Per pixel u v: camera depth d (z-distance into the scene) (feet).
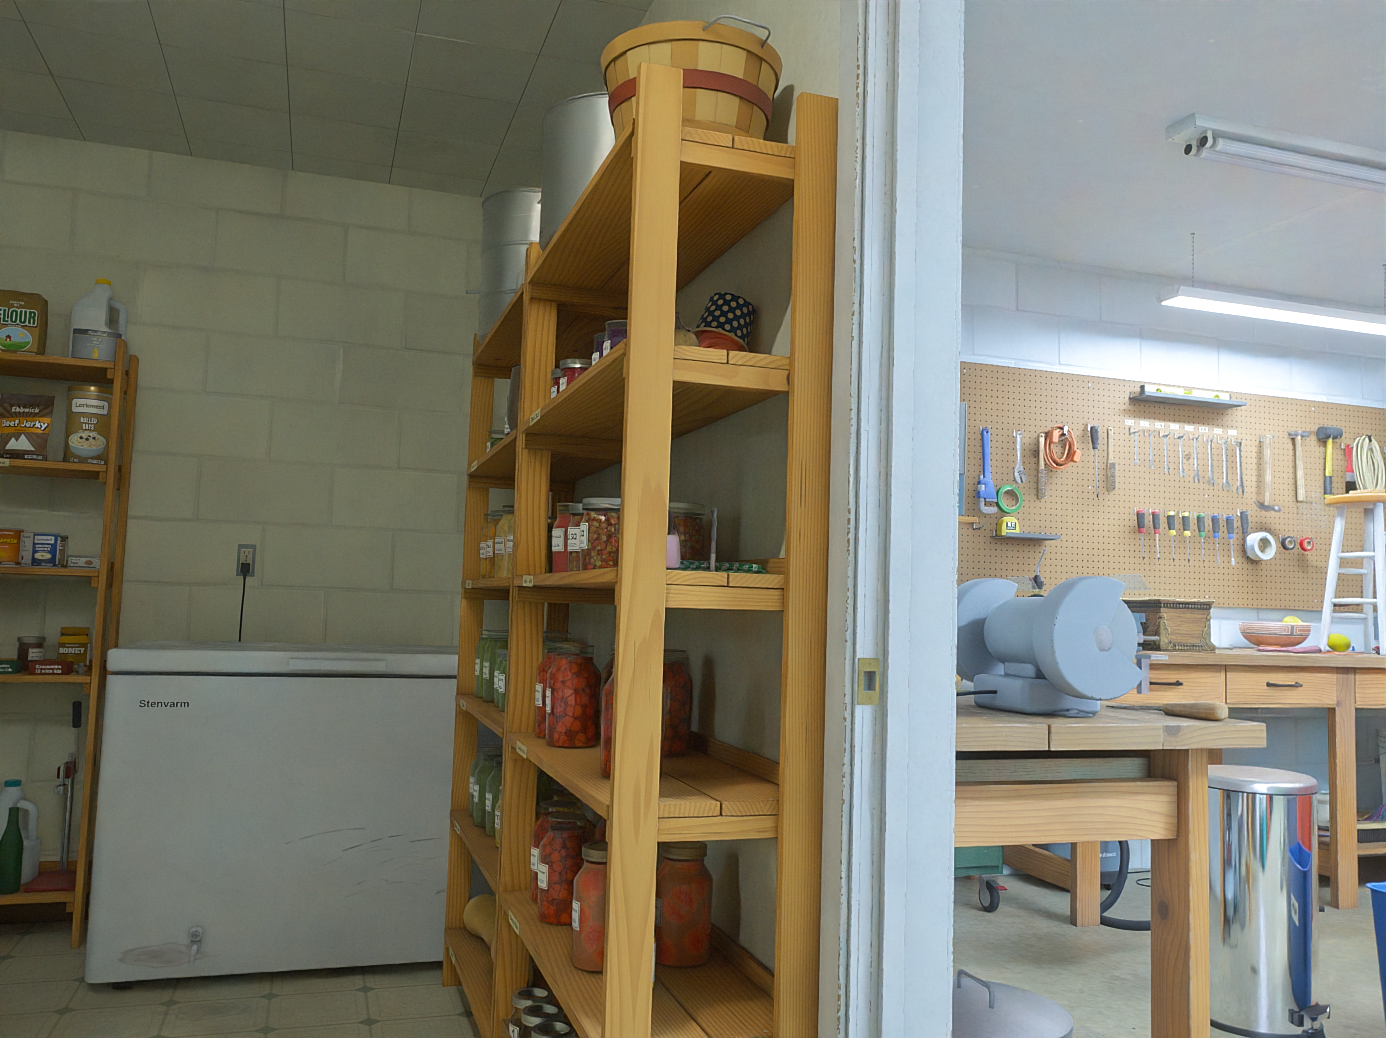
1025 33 9.319
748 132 5.479
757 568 5.552
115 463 10.615
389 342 12.382
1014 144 11.523
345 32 9.147
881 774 4.732
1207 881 5.762
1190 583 15.446
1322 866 13.445
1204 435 15.676
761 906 5.543
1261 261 14.991
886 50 4.982
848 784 4.703
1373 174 11.364
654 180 4.854
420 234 12.581
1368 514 14.616
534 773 7.139
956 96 5.079
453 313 12.623
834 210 5.116
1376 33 9.139
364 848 9.662
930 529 4.885
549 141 6.631
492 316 9.011
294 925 9.447
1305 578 16.081
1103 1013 9.412
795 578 4.931
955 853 12.333
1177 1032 5.750
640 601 4.705
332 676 9.789
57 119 11.044
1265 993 8.966
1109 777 5.989
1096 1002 9.676
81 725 11.190
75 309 10.965
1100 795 5.694
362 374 12.268
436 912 9.810
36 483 11.216
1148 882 14.158
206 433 11.736
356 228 12.356
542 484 7.283
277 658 9.538
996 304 14.863
